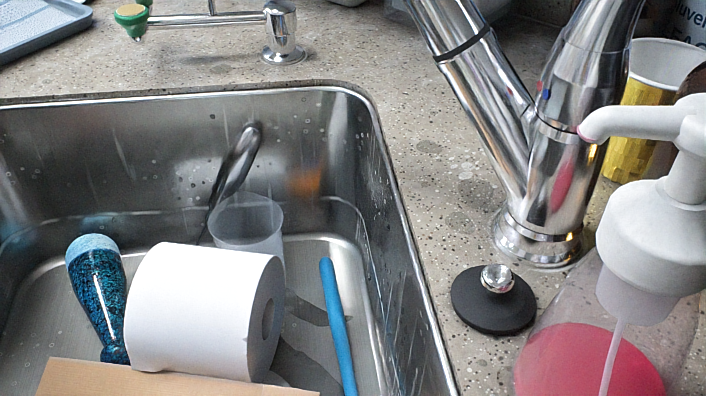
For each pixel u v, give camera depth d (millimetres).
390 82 598
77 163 622
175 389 534
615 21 313
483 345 368
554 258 413
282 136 635
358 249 706
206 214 658
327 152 654
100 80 595
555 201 382
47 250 682
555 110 348
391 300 528
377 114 565
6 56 611
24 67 612
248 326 503
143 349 523
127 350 528
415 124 544
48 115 583
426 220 450
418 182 483
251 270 528
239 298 510
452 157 508
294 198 690
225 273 525
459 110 561
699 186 231
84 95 579
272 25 598
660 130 219
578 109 340
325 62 626
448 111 560
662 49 469
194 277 523
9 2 707
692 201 236
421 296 417
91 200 653
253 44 654
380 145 532
